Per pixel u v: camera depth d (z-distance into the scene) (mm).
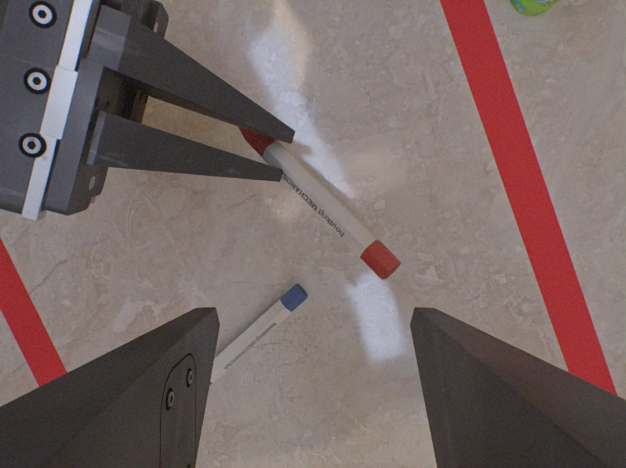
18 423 62
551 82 280
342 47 286
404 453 315
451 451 107
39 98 147
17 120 147
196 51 292
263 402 318
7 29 143
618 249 289
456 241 296
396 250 299
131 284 314
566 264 292
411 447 314
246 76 292
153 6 188
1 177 149
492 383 83
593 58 277
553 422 62
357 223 210
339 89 289
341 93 289
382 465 317
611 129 281
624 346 297
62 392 73
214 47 291
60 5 144
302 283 306
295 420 318
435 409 121
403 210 295
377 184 294
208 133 298
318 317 308
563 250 292
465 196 292
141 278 313
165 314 315
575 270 293
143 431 82
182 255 309
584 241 290
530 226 291
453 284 299
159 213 306
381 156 292
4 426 61
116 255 312
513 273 296
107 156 156
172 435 99
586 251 291
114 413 70
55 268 316
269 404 318
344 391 313
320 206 216
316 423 317
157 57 159
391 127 290
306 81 290
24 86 146
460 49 281
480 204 292
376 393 311
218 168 195
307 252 303
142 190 305
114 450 70
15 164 149
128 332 318
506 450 77
